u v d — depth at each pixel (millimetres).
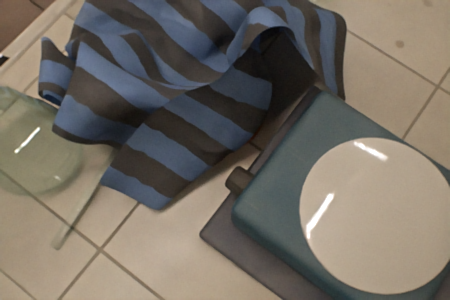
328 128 360
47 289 379
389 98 439
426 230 332
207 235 382
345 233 330
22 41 449
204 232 383
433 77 447
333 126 360
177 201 404
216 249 382
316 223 332
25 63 442
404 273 323
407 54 454
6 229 394
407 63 451
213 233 382
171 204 403
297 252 331
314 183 341
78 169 411
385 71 448
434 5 472
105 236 394
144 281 383
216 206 404
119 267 386
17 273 383
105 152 417
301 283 372
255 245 380
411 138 427
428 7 471
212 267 388
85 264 386
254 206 339
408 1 473
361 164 346
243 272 387
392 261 325
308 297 369
